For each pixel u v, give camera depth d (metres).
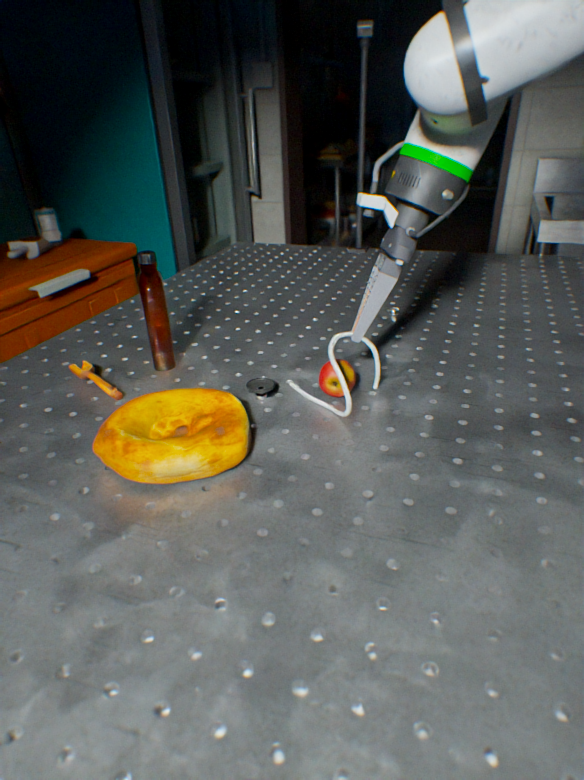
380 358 0.992
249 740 0.402
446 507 0.620
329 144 4.676
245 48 2.193
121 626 0.493
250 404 0.853
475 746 0.394
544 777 0.376
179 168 1.836
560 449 0.716
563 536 0.575
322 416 0.812
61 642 0.481
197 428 0.752
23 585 0.541
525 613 0.491
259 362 0.995
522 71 0.535
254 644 0.471
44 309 1.449
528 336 1.059
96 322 1.217
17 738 0.423
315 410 0.829
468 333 1.084
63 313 1.527
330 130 5.582
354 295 1.330
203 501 0.644
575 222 1.561
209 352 1.044
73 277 1.492
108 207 1.978
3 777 0.389
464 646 0.463
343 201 5.974
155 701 0.430
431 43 0.540
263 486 0.665
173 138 1.781
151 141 1.801
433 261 1.596
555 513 0.606
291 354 1.022
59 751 0.402
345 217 4.355
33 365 1.016
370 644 0.467
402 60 5.256
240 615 0.498
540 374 0.912
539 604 0.499
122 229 2.002
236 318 1.211
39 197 2.099
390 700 0.424
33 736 0.412
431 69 0.544
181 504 0.641
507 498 0.631
